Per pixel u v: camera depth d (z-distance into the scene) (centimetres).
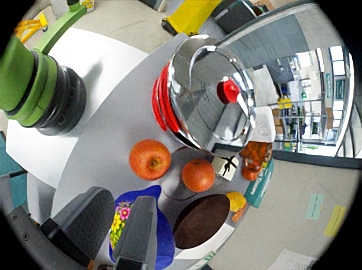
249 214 44.0
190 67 10.9
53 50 13.7
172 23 82.4
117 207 14.1
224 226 32.5
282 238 19.6
